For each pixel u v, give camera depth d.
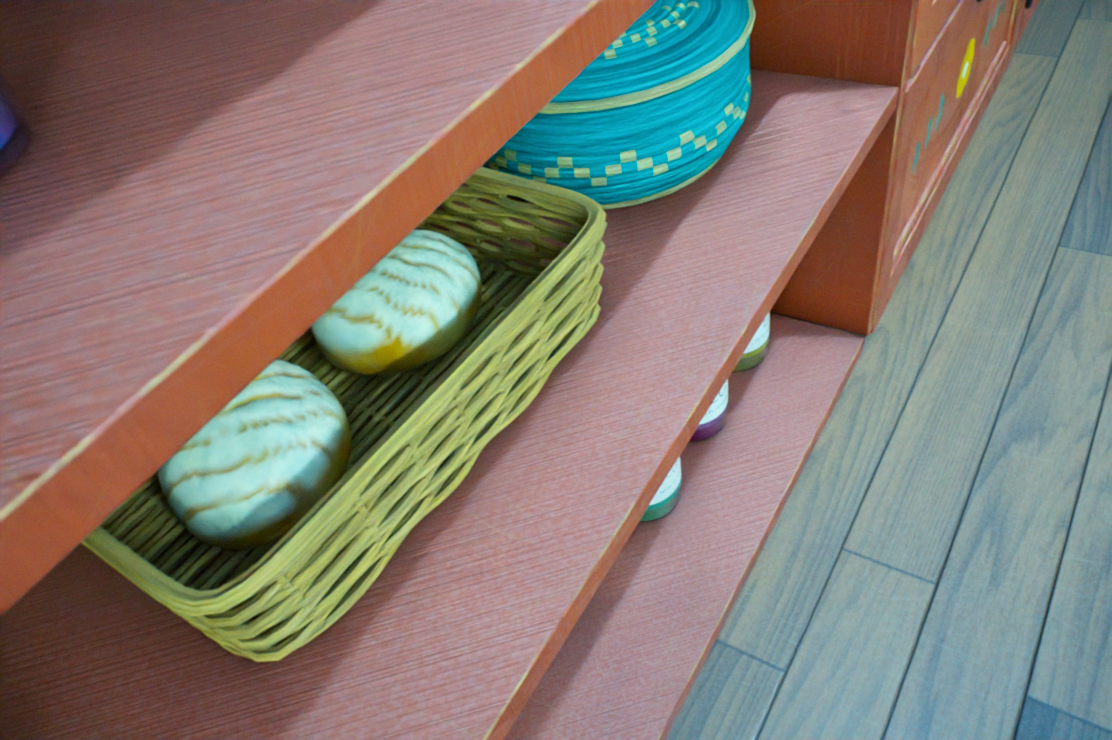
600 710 0.619
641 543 0.712
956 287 1.004
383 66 0.259
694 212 0.584
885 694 0.693
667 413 0.462
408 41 0.269
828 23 0.651
